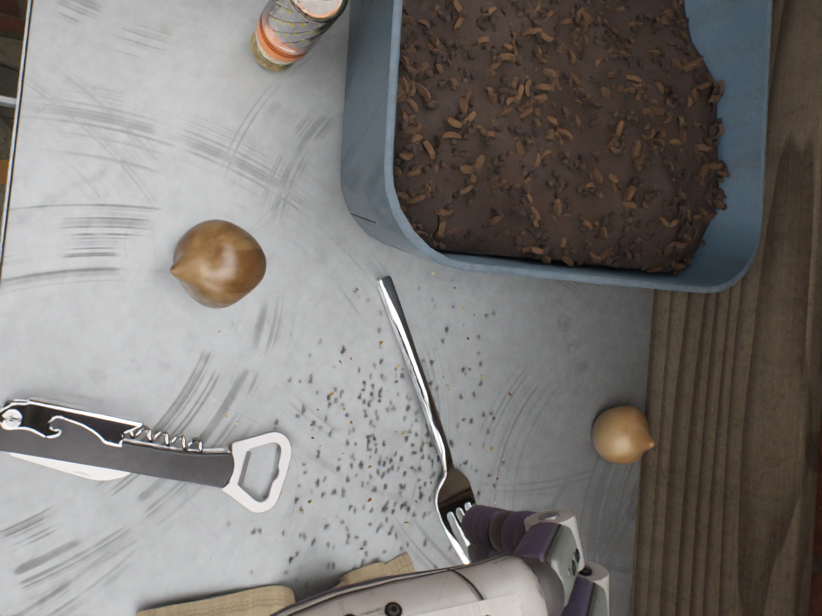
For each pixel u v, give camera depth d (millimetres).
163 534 372
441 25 344
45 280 351
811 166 407
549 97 374
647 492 496
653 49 412
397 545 426
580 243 364
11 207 345
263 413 394
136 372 367
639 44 414
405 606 144
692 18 426
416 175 325
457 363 444
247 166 391
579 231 364
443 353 440
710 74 403
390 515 425
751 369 430
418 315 433
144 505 369
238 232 361
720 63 408
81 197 357
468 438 446
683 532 464
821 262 402
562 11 389
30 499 347
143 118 370
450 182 342
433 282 437
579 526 481
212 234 352
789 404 405
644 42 414
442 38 340
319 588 406
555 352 474
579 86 377
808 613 397
